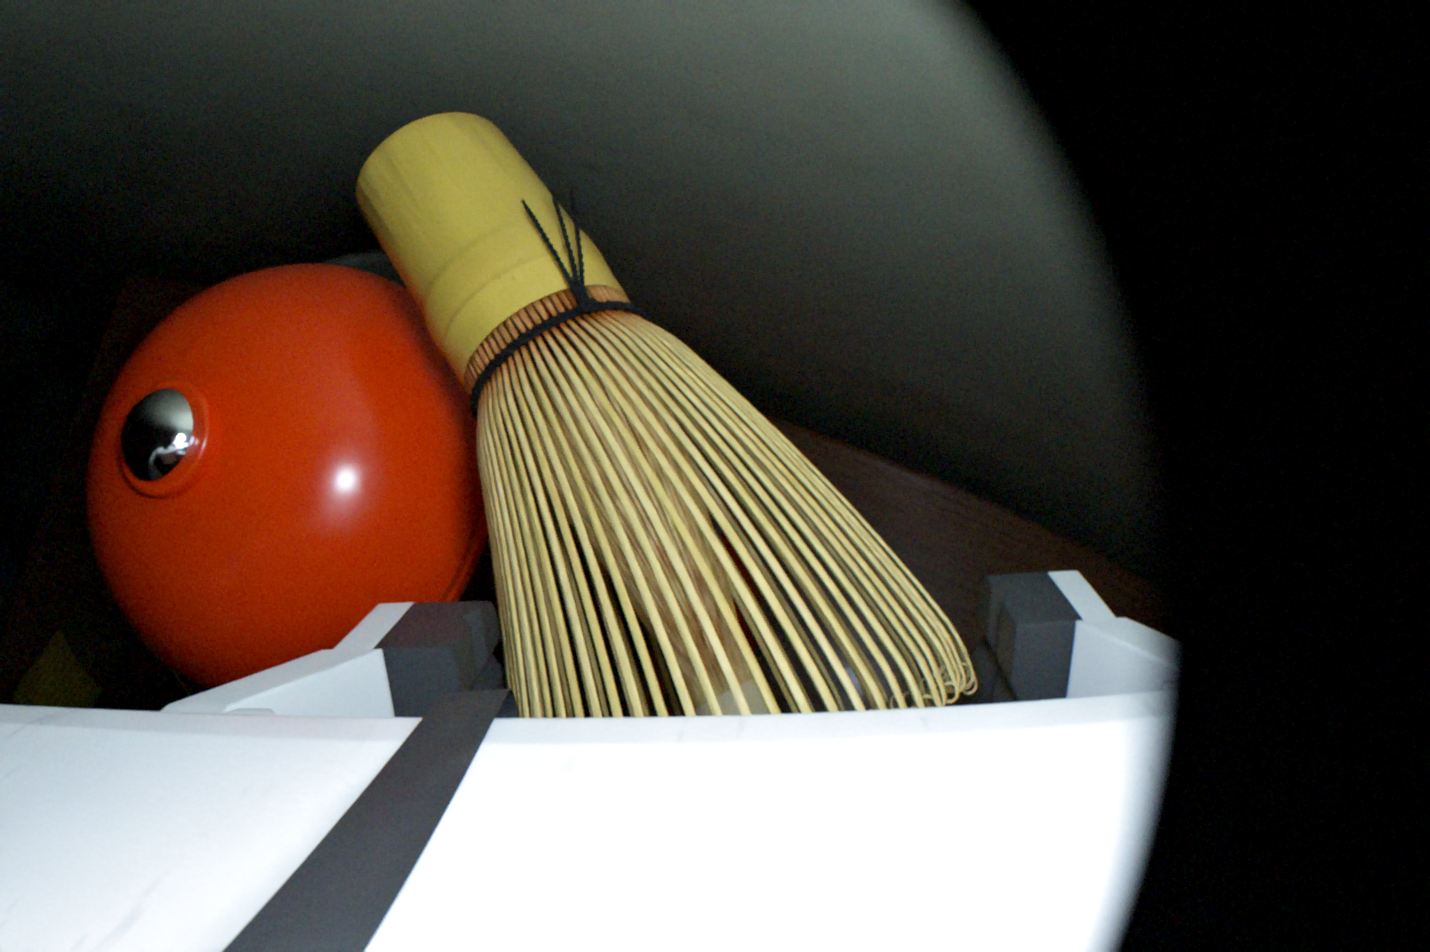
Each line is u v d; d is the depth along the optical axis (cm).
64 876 5.3
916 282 16.8
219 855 5.1
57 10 22.5
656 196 21.3
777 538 7.7
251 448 14.6
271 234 42.9
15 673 61.5
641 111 17.1
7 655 62.3
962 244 13.6
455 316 11.4
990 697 6.8
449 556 14.7
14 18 23.7
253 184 35.5
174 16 21.2
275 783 5.8
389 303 15.3
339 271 16.1
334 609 14.8
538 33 15.8
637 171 20.4
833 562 7.4
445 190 11.4
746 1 10.8
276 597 14.9
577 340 9.9
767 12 10.8
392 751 5.7
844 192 15.2
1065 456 18.8
